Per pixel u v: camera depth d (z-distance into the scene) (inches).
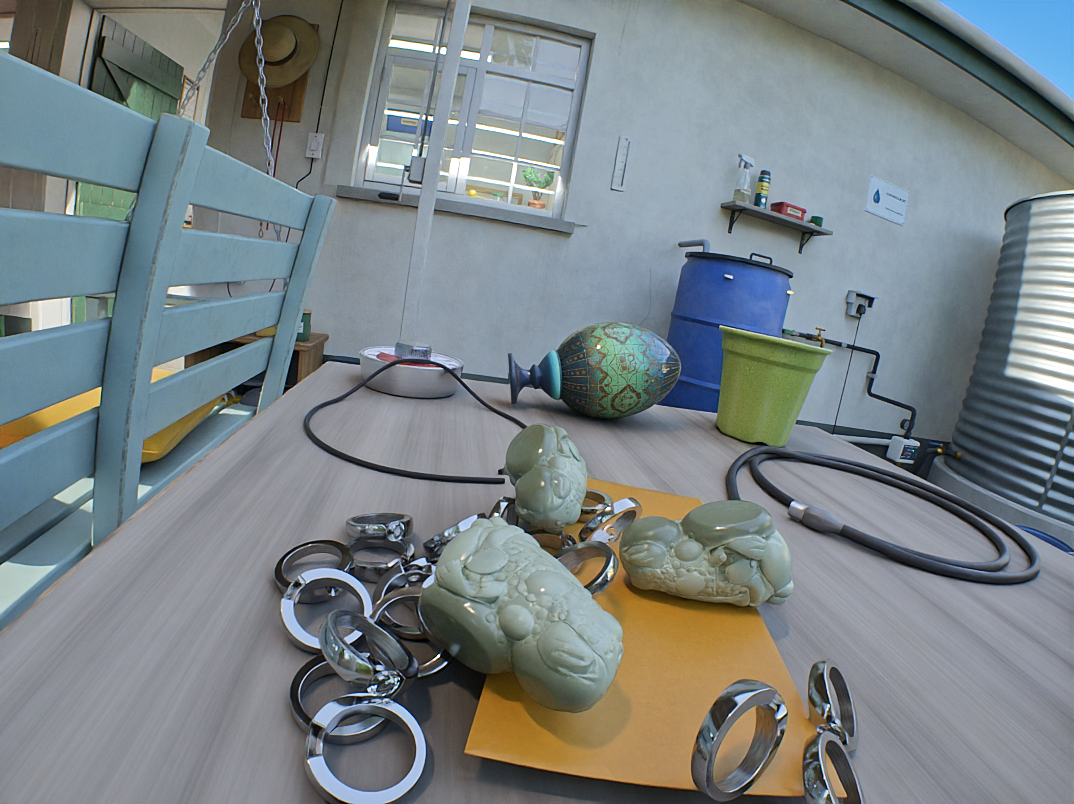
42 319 80.53
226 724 3.22
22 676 2.91
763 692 2.97
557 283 93.73
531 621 3.46
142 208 16.16
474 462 9.76
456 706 3.96
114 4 70.81
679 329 81.35
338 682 3.94
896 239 100.97
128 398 17.89
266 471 7.64
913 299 105.60
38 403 13.91
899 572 7.51
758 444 14.99
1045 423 74.20
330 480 7.82
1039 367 75.76
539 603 3.55
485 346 94.98
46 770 2.32
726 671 4.33
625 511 5.95
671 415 16.97
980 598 6.76
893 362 109.11
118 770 2.55
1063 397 71.22
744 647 4.72
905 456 94.26
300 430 9.70
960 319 109.28
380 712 3.48
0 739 2.36
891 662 5.09
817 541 8.44
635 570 5.31
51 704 2.80
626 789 3.33
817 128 92.02
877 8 72.49
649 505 8.11
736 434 15.04
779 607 6.17
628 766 3.18
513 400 14.02
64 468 16.23
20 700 2.71
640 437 13.55
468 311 92.86
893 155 95.63
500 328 94.49
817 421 109.82
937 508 11.29
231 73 74.92
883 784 3.36
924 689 4.60
